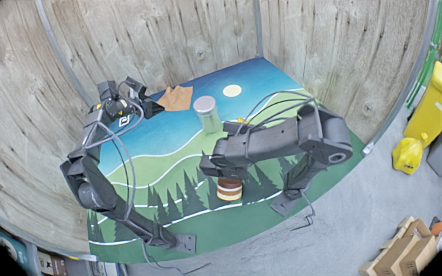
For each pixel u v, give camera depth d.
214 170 0.430
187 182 0.607
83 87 0.884
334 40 0.592
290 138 0.258
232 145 0.355
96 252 0.306
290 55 0.940
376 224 0.605
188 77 1.168
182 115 0.923
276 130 0.300
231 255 0.788
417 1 0.193
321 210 0.922
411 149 0.744
